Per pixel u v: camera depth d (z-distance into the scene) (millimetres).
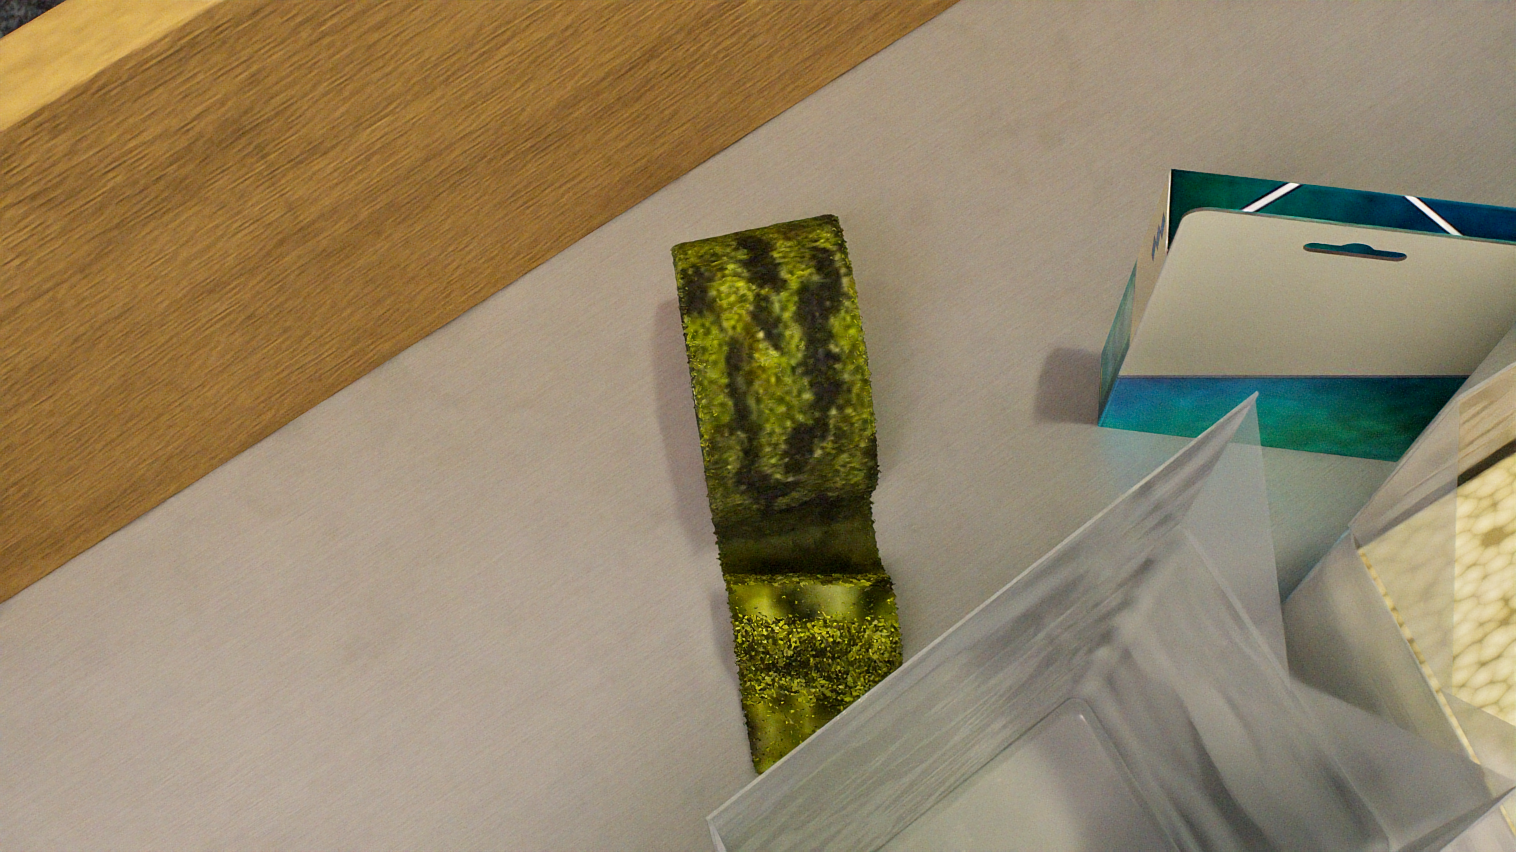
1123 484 606
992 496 605
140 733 587
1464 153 636
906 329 621
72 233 467
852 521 600
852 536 601
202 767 584
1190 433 607
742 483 554
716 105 608
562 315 623
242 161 484
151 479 588
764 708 582
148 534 604
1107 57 646
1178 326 536
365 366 611
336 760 584
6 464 533
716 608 596
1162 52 647
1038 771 581
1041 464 608
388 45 480
